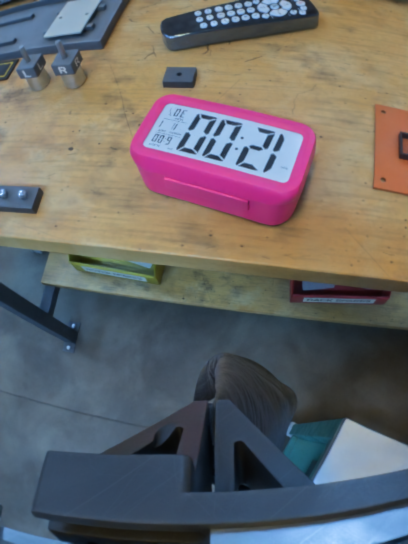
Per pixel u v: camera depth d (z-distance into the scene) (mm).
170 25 404
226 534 66
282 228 329
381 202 330
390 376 1085
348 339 1136
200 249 329
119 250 339
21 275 1300
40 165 376
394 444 412
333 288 963
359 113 366
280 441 334
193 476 80
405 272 307
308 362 1124
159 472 77
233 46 412
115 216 347
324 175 344
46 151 382
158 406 1116
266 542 64
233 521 66
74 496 72
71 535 74
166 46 414
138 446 97
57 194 361
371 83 379
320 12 428
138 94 397
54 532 74
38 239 347
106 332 1206
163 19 442
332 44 404
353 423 427
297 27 407
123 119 386
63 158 376
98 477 76
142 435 103
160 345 1179
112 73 413
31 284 1285
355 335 1138
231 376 208
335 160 348
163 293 1000
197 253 328
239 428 115
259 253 323
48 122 396
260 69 395
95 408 1127
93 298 1248
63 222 350
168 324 1199
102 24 447
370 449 414
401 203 328
